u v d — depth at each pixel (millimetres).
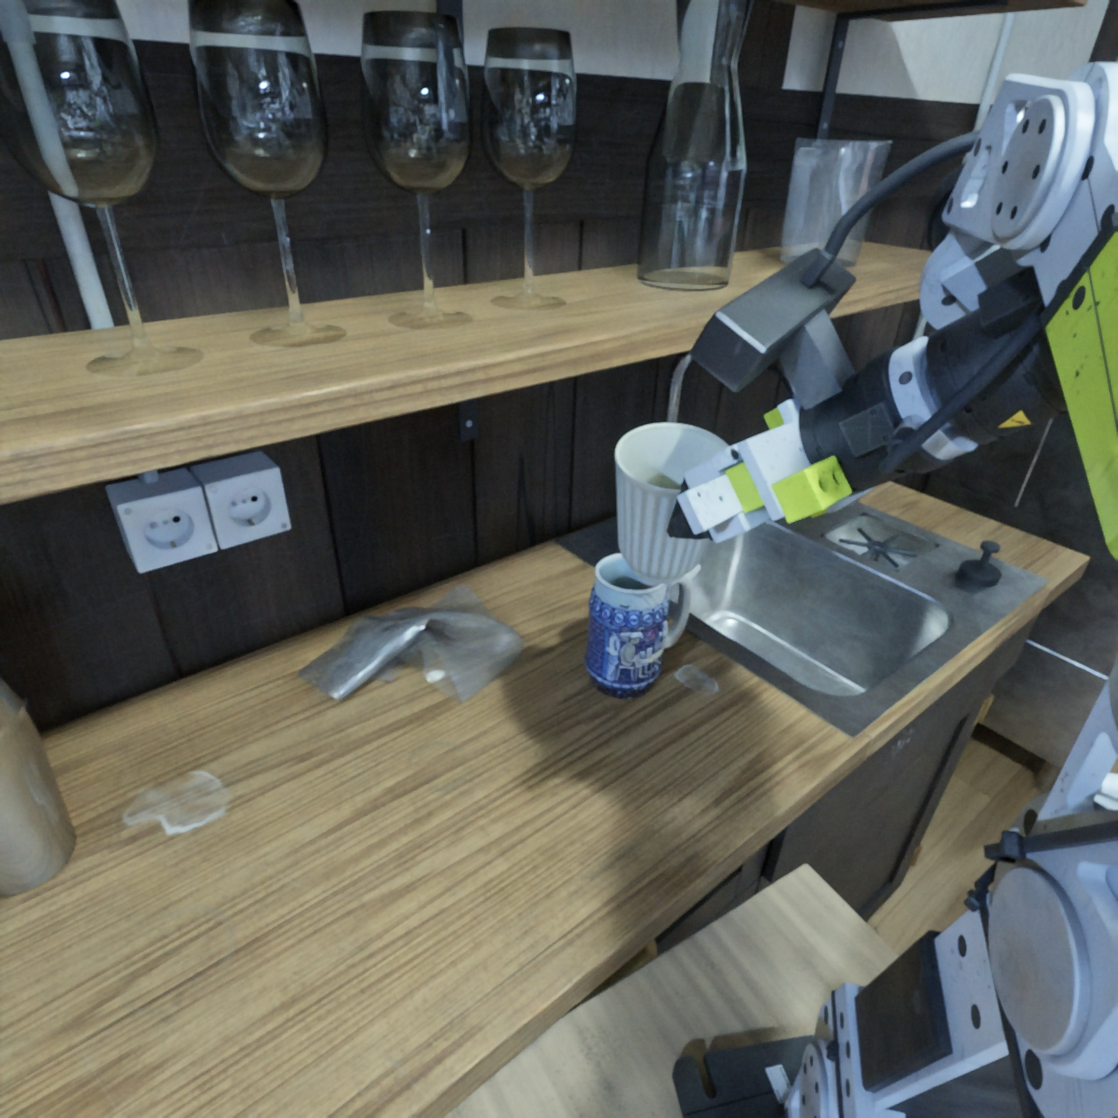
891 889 1371
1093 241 191
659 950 678
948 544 991
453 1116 450
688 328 623
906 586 898
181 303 602
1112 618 1484
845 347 1292
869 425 323
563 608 845
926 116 1142
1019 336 255
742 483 346
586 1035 491
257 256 623
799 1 823
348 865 548
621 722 686
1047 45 1278
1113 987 149
